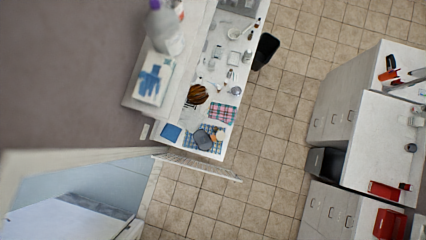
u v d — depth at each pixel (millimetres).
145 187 2501
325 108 2253
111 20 689
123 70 870
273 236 2438
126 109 1017
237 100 1693
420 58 1739
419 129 1653
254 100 2632
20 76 442
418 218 1226
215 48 1745
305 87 2654
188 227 2449
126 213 2396
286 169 2531
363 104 1691
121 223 2133
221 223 2454
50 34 482
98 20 627
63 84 568
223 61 1732
